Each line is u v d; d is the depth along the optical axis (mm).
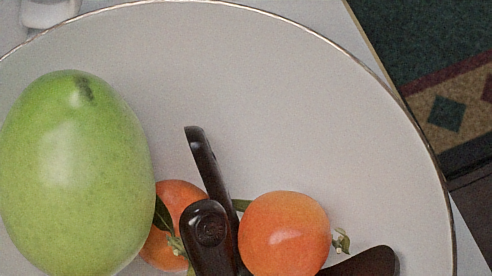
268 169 536
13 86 483
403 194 474
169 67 514
